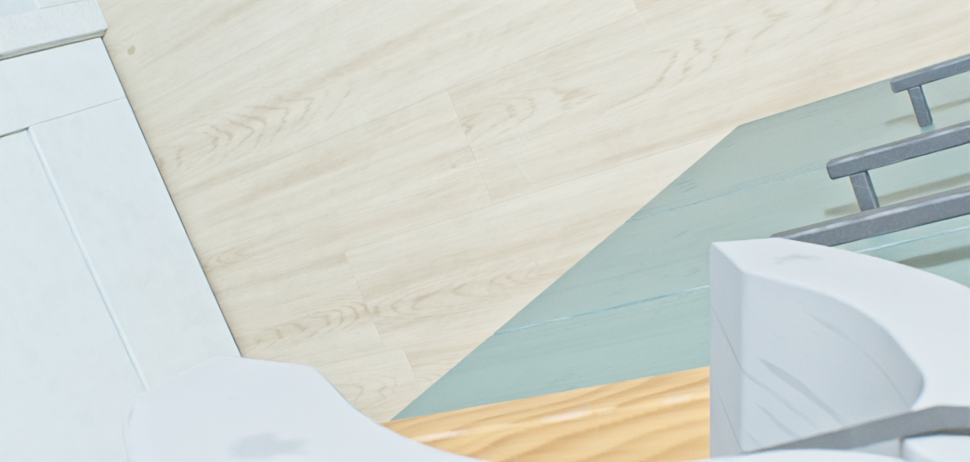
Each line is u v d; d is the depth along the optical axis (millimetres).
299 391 123
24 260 1586
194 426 120
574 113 1382
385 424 535
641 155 1352
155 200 1805
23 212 1604
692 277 642
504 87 1423
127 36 1771
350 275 1688
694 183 944
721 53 1252
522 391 558
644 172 1358
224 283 1853
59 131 1679
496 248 1521
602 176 1392
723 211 785
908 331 115
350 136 1591
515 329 696
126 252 1731
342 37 1536
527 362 607
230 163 1744
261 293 1812
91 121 1735
